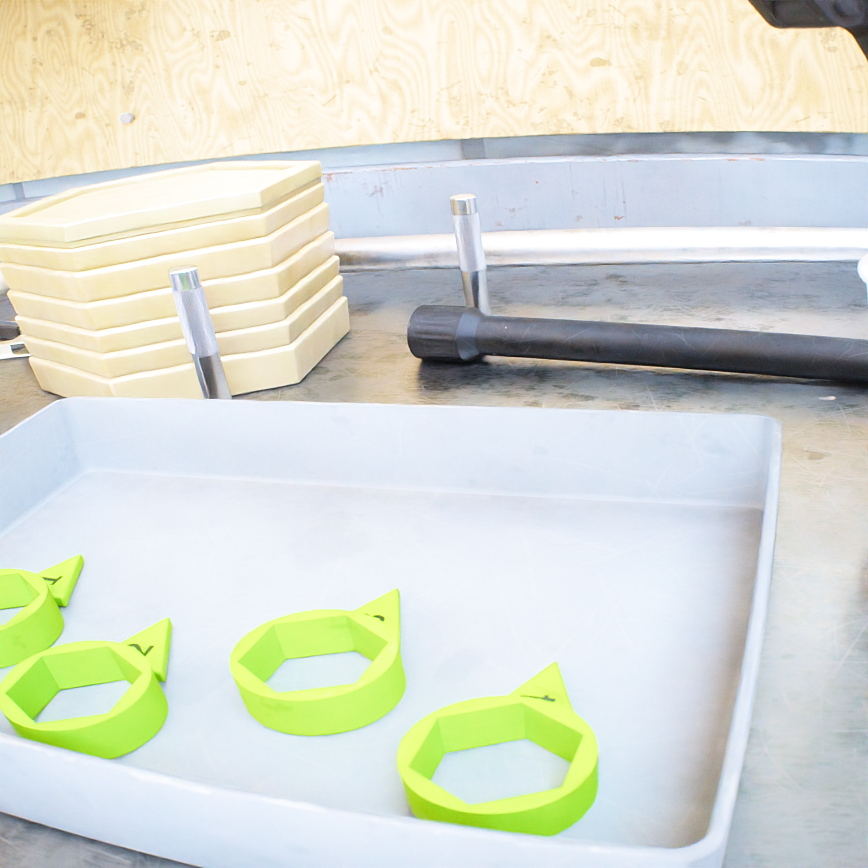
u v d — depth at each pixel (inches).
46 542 14.19
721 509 13.14
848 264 24.07
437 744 9.03
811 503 13.23
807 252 21.61
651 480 13.34
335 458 14.70
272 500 14.80
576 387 18.00
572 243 23.20
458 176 26.84
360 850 6.93
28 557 13.80
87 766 7.45
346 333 22.35
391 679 9.87
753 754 8.87
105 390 18.68
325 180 28.03
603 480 13.56
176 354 18.51
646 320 21.17
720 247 22.17
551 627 11.12
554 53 24.34
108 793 7.63
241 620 11.86
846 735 8.89
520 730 9.28
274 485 15.22
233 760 9.44
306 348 19.77
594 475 13.56
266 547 13.49
